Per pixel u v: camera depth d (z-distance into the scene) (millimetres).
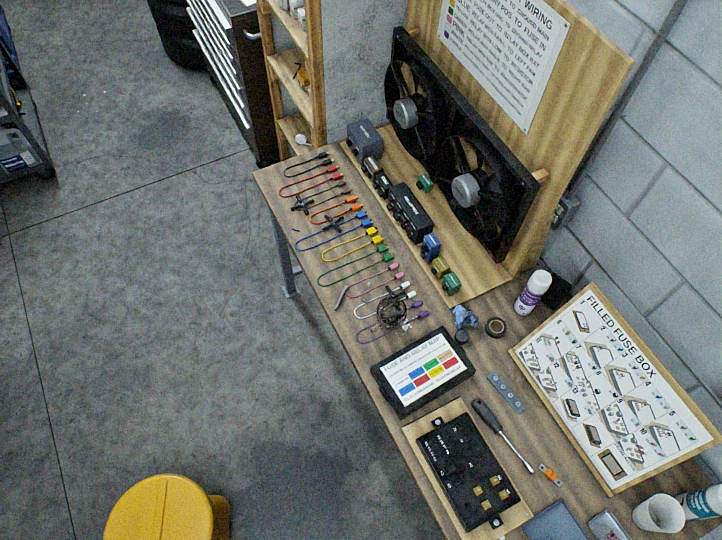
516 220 1421
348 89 1906
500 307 1659
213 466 2243
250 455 2267
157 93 3381
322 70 1782
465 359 1522
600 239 1462
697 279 1220
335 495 2191
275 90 2413
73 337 2532
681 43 1034
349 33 1713
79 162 3084
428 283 1699
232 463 2250
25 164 2838
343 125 2043
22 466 2235
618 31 1152
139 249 2786
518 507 1357
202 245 2803
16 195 2957
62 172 3044
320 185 1897
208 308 2617
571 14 1076
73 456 2257
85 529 2117
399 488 2207
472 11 1354
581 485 1397
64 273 2708
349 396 2402
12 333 2539
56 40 3633
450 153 1632
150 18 3766
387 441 2303
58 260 2747
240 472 2232
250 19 2224
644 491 1391
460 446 1409
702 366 1308
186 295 2652
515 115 1361
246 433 2314
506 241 1509
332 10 1616
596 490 1391
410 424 1460
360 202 1861
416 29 1617
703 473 1415
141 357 2485
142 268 2728
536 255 1647
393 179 1900
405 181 1896
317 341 2535
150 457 2259
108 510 2153
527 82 1271
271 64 2228
